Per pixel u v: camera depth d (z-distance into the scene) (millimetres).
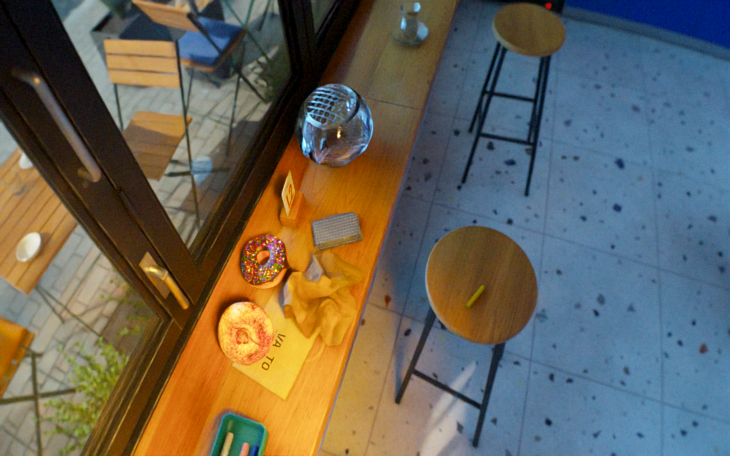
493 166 2394
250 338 784
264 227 973
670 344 1792
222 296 891
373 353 1901
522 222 2190
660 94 2602
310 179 1036
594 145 2418
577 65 2789
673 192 2207
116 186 596
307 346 816
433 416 1744
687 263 1984
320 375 790
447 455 1663
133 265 662
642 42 2885
